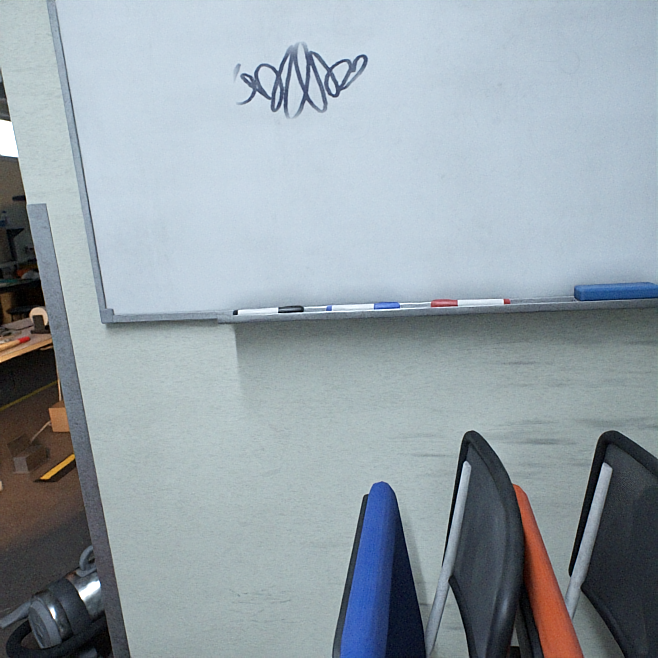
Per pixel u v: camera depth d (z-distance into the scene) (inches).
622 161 34.88
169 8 37.28
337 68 36.40
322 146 37.75
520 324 38.98
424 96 35.92
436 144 36.49
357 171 37.75
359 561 29.36
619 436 33.74
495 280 37.93
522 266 37.42
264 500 45.92
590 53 33.77
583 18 33.40
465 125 35.92
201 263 41.23
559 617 24.36
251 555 47.44
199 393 44.56
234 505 46.53
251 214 39.70
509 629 20.59
